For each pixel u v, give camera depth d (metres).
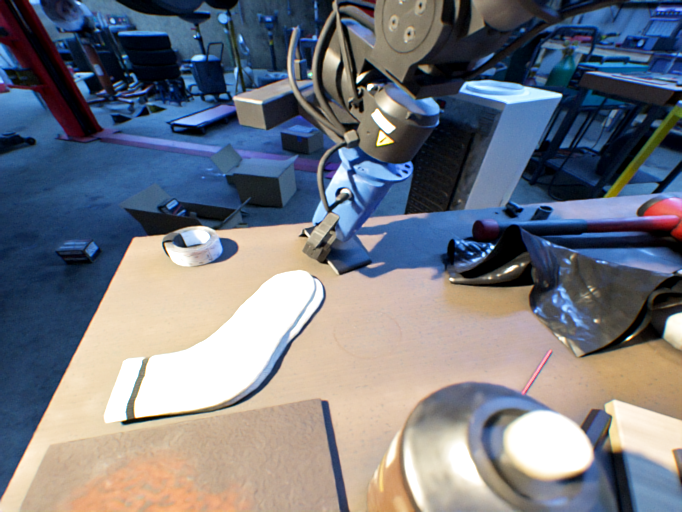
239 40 4.964
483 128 1.119
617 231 0.460
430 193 1.428
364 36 0.237
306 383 0.283
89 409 0.261
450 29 0.178
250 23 6.519
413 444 0.106
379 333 0.328
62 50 5.939
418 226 0.491
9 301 1.507
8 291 1.559
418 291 0.378
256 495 0.212
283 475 0.221
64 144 3.166
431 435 0.102
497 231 0.435
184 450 0.232
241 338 0.302
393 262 0.420
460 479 0.089
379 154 0.273
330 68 0.269
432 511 0.092
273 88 0.276
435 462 0.095
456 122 1.205
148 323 0.332
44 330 1.379
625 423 0.247
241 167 2.160
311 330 0.329
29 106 4.269
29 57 2.743
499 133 1.103
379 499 0.156
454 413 0.103
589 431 0.244
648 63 3.459
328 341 0.319
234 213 1.820
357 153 0.299
